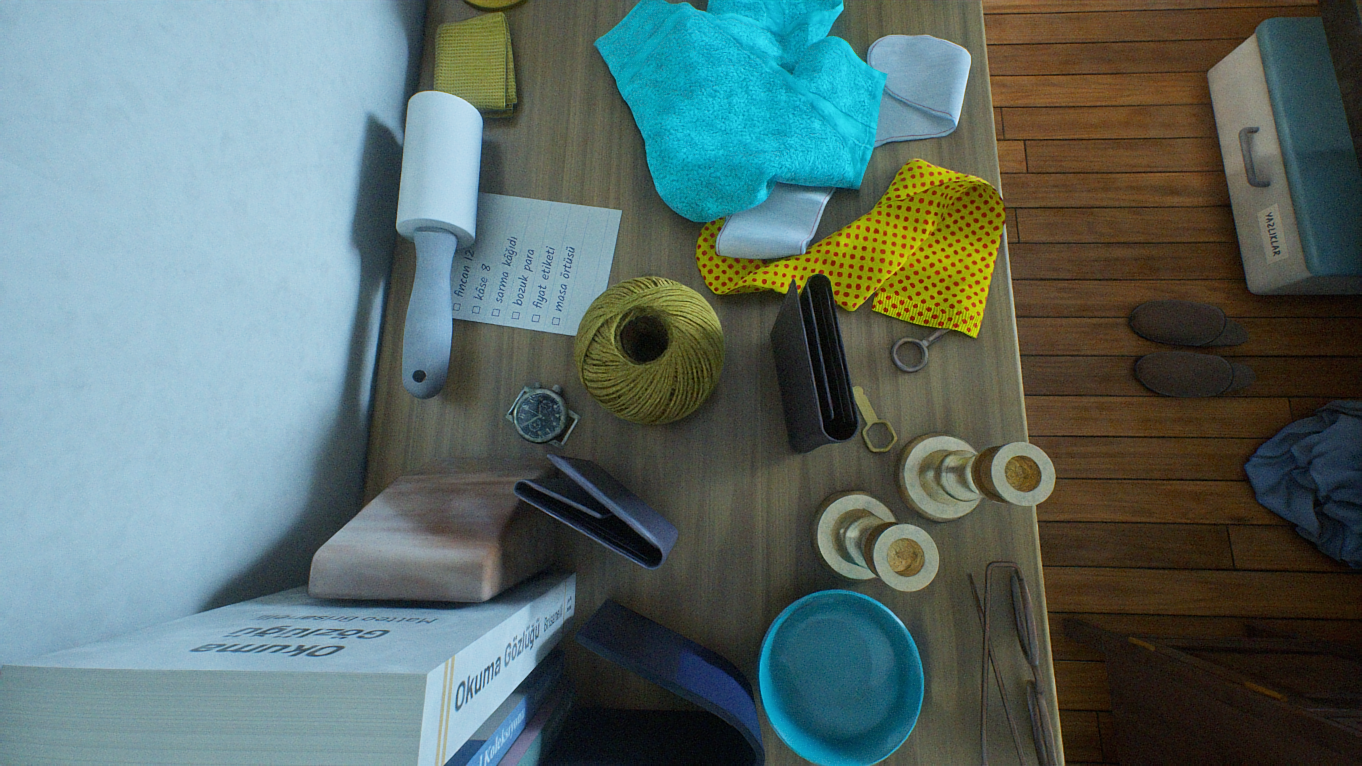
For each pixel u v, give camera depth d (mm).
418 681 173
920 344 387
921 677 317
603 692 350
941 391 385
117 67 229
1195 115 1416
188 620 233
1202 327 1240
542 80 444
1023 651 337
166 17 249
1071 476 1239
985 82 434
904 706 321
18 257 197
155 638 208
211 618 236
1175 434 1253
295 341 324
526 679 302
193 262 261
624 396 319
